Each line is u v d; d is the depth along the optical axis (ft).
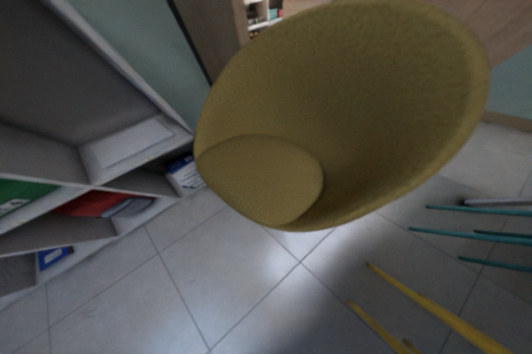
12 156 1.013
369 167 0.875
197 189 2.691
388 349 1.533
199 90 2.057
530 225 2.056
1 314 2.018
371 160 0.877
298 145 1.461
